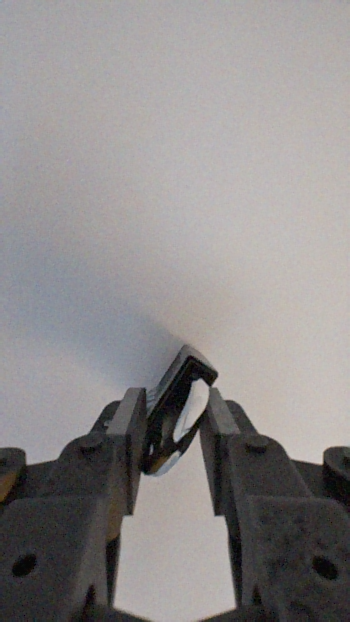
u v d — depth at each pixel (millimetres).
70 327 162
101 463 51
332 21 163
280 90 163
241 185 161
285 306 157
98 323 161
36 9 172
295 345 156
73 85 168
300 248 158
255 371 157
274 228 159
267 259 159
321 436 154
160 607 153
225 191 162
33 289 164
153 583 154
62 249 164
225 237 160
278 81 163
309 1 164
